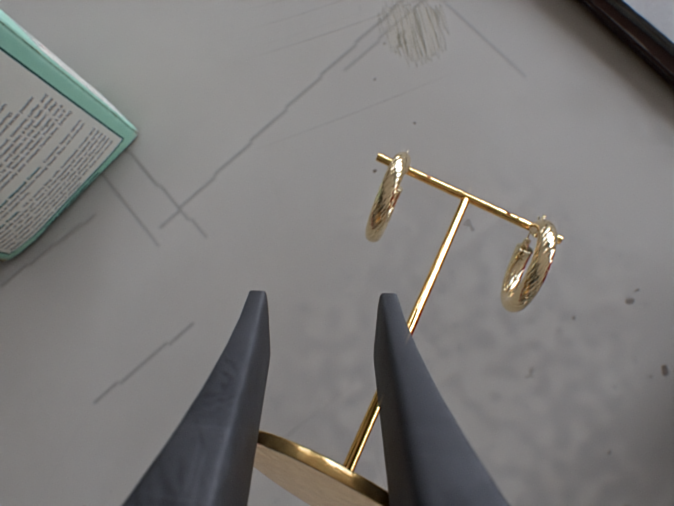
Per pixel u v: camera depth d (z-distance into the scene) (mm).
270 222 216
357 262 210
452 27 224
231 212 219
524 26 221
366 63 225
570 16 220
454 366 199
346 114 222
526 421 193
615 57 215
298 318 208
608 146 209
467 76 220
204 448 57
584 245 203
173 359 210
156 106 231
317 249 212
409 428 62
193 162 224
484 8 225
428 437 60
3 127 164
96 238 222
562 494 187
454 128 216
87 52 239
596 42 217
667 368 192
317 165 219
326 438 199
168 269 217
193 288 214
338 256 211
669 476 185
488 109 216
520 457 191
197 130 227
